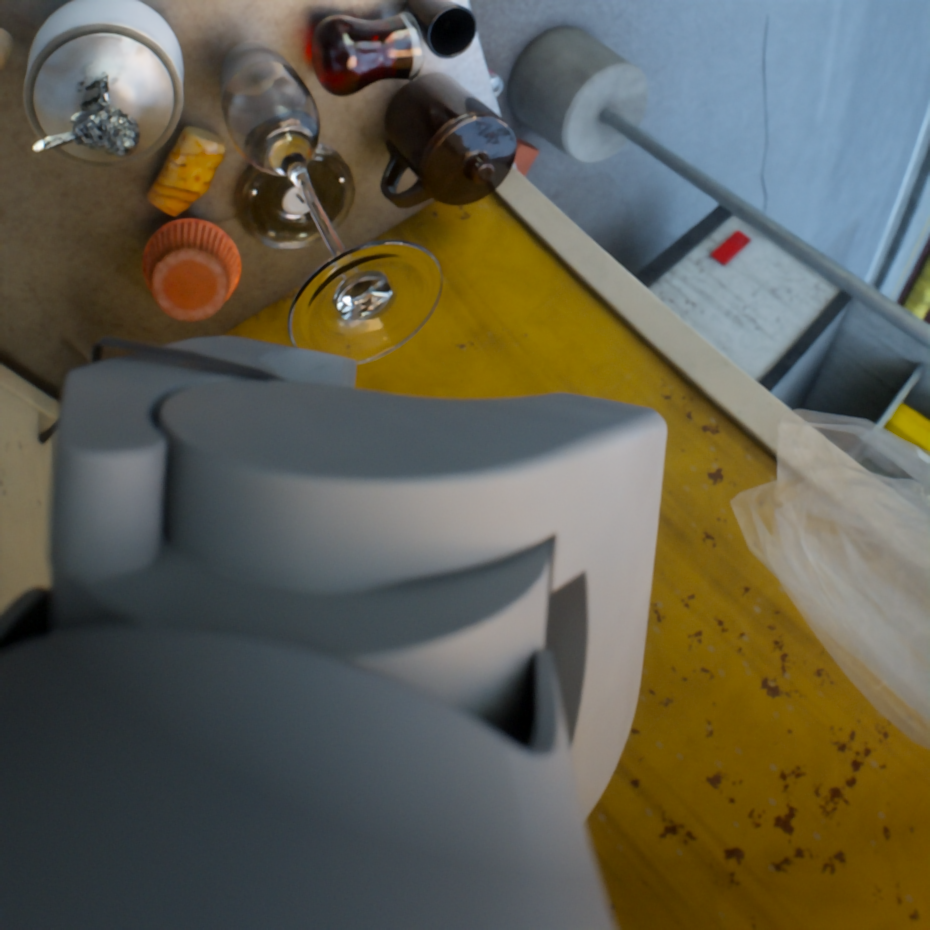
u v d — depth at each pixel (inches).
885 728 7.82
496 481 2.28
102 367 2.28
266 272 17.47
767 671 9.23
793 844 6.33
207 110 14.05
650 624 10.35
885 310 41.70
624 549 3.16
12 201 10.71
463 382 15.72
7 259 10.95
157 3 12.00
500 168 18.35
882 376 78.96
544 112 61.61
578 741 2.42
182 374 2.62
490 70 59.29
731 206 52.00
